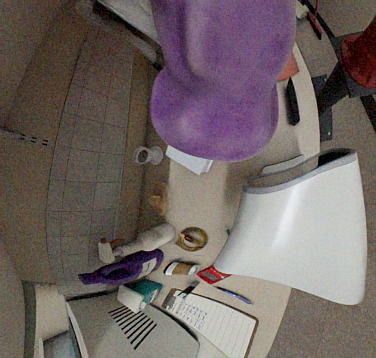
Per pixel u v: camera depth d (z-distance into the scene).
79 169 0.356
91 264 0.208
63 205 0.287
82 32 0.530
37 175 0.288
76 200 0.314
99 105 0.469
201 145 0.059
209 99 0.051
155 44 0.708
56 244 0.207
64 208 0.284
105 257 0.154
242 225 0.059
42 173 0.298
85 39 0.516
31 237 0.183
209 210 0.234
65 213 0.278
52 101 0.383
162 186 0.358
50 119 0.364
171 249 0.225
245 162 0.225
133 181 0.436
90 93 0.462
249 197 0.078
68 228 0.259
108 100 0.498
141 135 0.527
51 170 0.308
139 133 0.524
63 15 0.495
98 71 0.510
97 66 0.514
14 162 0.264
